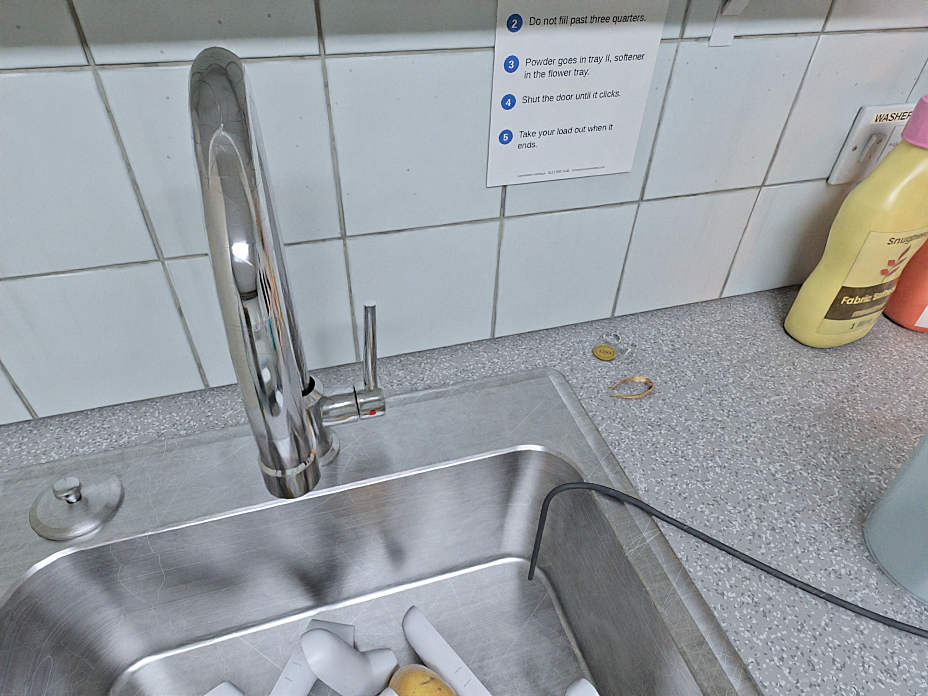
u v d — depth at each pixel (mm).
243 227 205
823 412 603
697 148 589
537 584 630
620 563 483
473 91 485
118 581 493
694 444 564
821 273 642
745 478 535
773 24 527
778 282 762
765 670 410
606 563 506
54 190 437
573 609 583
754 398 615
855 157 648
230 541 506
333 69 442
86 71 397
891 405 614
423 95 474
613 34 487
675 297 721
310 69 437
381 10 427
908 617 442
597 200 592
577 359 651
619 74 511
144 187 455
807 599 450
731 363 655
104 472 506
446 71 468
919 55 599
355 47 437
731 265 718
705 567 467
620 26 484
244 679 549
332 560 564
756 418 593
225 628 575
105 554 471
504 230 582
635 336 686
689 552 477
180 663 558
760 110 583
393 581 616
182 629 556
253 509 493
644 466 542
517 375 623
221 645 571
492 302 637
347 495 517
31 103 399
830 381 639
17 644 435
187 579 518
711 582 458
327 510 521
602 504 506
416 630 556
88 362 536
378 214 529
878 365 662
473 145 515
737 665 408
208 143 208
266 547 525
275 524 511
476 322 648
